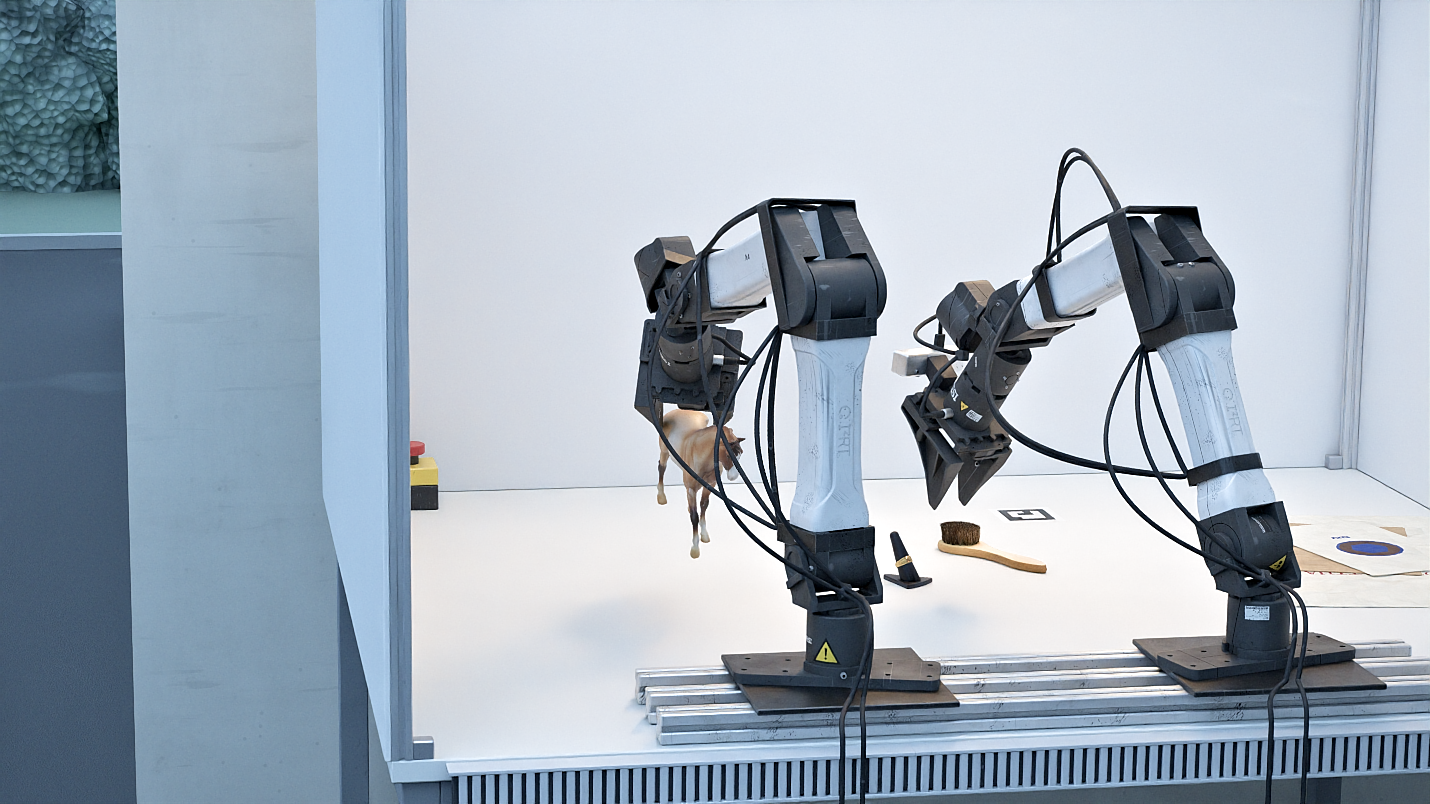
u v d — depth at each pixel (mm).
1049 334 3325
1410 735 2983
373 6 2756
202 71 4003
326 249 3698
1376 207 4074
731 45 3927
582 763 2851
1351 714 3013
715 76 3931
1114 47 4015
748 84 3940
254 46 4009
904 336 4038
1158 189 4061
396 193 2749
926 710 2936
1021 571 3580
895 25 3959
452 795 2842
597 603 3417
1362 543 3719
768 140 3958
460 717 2982
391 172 2741
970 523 3693
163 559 4112
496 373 3953
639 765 2851
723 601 3431
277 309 4078
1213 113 4055
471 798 2833
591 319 3962
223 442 4098
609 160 3927
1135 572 3580
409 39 3855
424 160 3887
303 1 4010
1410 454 3981
